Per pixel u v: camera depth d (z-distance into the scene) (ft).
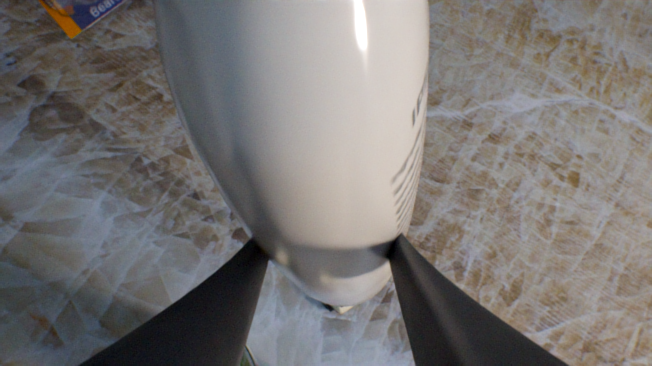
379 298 1.761
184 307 0.334
